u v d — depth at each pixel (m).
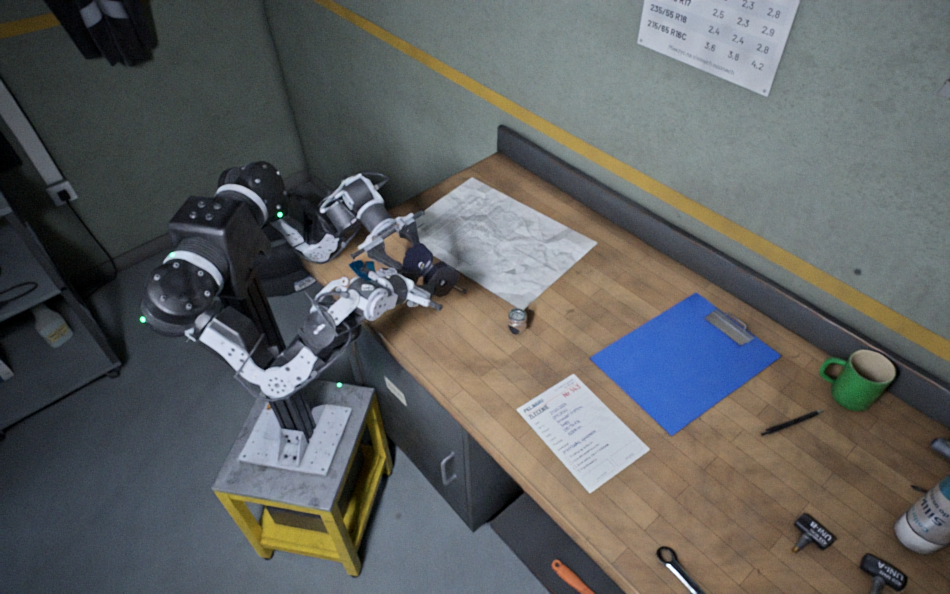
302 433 1.611
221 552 1.967
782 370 1.275
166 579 1.915
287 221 1.334
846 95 1.038
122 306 2.685
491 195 1.684
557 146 1.646
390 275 1.099
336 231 1.379
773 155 1.194
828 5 0.992
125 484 2.130
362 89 2.317
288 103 2.928
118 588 1.900
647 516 1.078
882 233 1.108
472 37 1.692
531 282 1.459
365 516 1.889
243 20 2.585
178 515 2.052
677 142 1.348
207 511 2.058
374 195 1.297
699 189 1.366
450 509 2.038
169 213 2.839
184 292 1.040
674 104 1.306
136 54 2.235
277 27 2.615
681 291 1.428
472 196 1.683
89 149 2.464
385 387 1.717
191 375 2.430
